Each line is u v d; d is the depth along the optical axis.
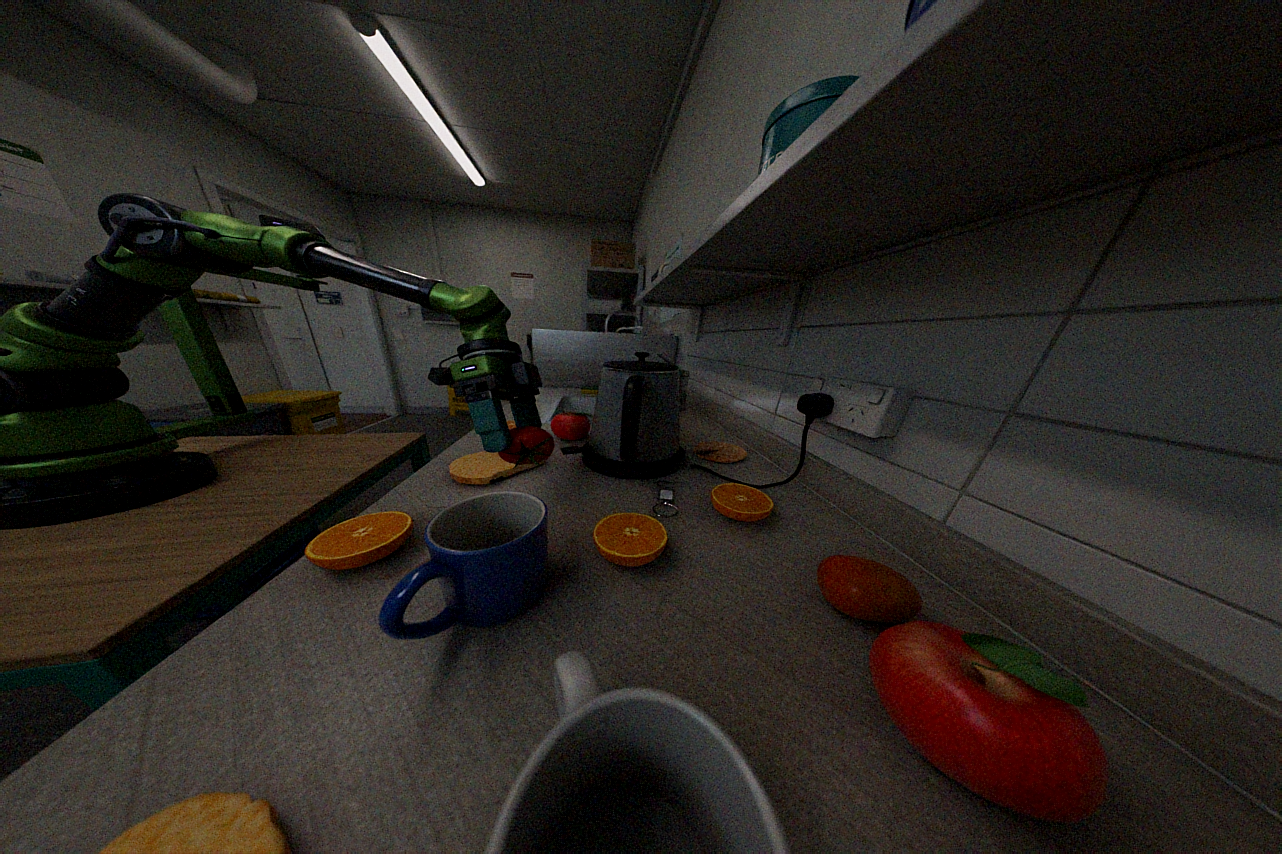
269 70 1.337
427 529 0.201
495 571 0.192
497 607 0.205
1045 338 0.228
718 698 0.176
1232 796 0.146
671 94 1.367
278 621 0.210
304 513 0.406
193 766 0.140
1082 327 0.211
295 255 0.318
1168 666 0.167
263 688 0.171
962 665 0.153
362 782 0.137
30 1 1.087
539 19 1.074
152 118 1.395
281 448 0.606
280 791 0.134
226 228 0.305
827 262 0.416
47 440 0.351
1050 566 0.223
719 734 0.102
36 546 0.322
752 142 0.666
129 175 1.330
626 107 1.462
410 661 0.189
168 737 0.149
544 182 2.211
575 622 0.219
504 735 0.156
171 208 0.295
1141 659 0.175
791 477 0.444
